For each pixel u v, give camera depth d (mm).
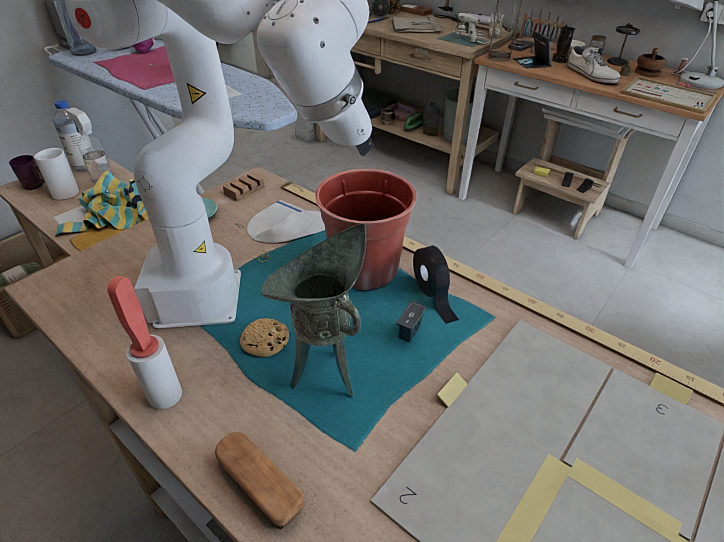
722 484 588
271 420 655
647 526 550
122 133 2203
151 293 733
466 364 731
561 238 2415
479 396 683
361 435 638
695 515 560
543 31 2313
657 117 1865
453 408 668
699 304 2066
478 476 594
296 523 553
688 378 707
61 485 1440
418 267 842
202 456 614
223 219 1013
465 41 2330
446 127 2688
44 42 1820
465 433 639
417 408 672
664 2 2053
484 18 2447
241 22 474
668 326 1966
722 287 2151
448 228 2468
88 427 1588
